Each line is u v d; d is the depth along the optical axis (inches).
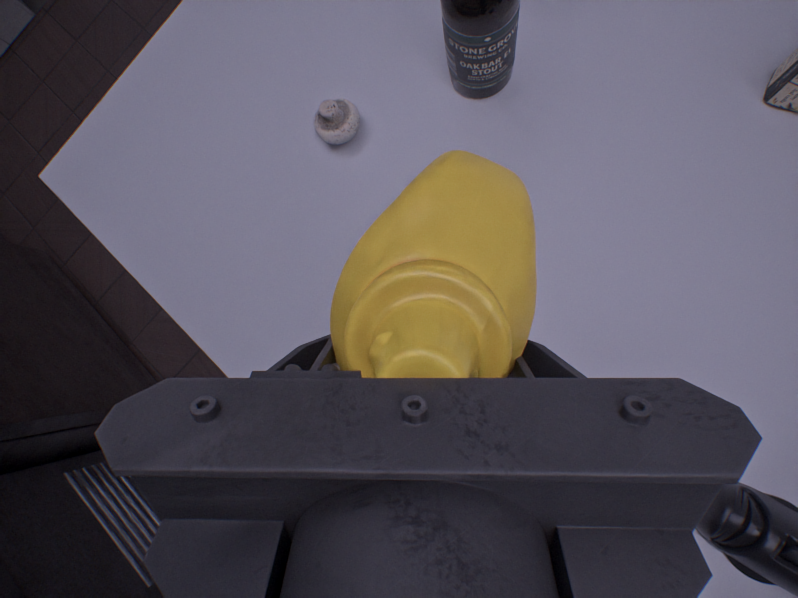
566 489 3.46
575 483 3.41
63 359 46.09
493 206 5.00
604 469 2.77
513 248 4.91
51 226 66.55
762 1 17.44
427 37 19.85
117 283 63.51
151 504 3.83
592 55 18.43
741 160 16.99
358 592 2.89
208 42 21.93
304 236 19.94
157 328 61.56
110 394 47.05
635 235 17.41
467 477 2.81
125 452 3.01
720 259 16.77
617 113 18.01
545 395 3.26
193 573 3.59
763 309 16.34
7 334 43.20
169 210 21.35
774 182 16.71
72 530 39.00
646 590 3.36
